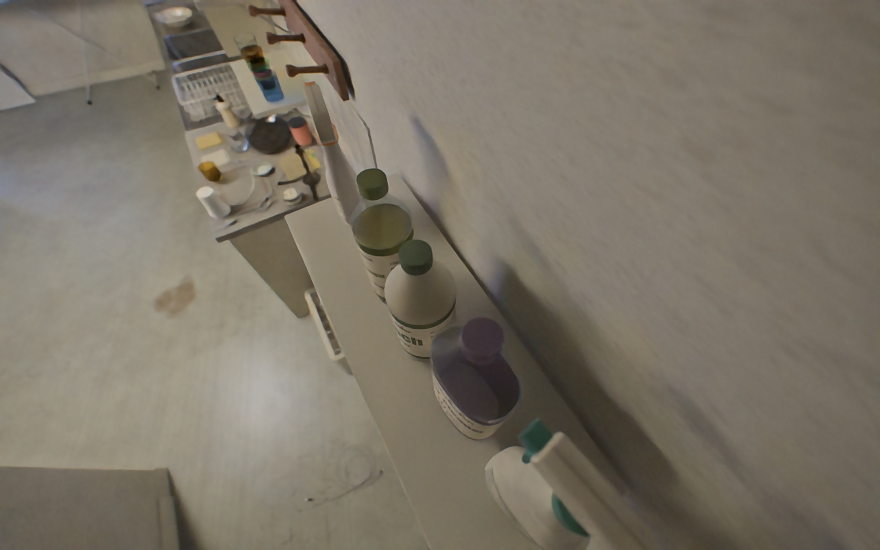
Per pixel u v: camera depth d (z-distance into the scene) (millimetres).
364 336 526
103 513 1419
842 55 133
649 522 432
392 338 525
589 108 240
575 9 217
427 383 489
